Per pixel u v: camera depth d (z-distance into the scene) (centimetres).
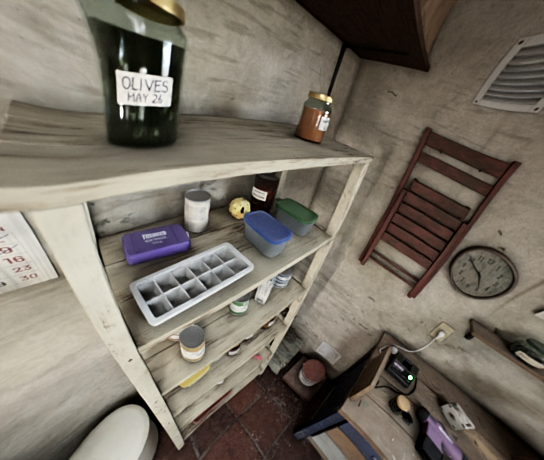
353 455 81.2
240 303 71.8
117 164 18.8
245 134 43.5
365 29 57.4
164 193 59.0
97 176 16.0
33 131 20.4
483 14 62.3
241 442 112.5
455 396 89.5
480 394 88.9
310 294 155.0
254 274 54.4
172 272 44.5
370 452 73.2
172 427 69.1
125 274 42.5
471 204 77.3
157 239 50.5
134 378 34.0
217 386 104.2
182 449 103.8
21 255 37.6
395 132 92.3
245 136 41.8
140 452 78.4
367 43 68.5
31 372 53.0
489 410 88.5
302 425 118.8
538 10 57.4
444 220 84.1
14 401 54.9
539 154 60.9
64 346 55.4
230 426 118.3
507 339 77.3
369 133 100.8
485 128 67.8
